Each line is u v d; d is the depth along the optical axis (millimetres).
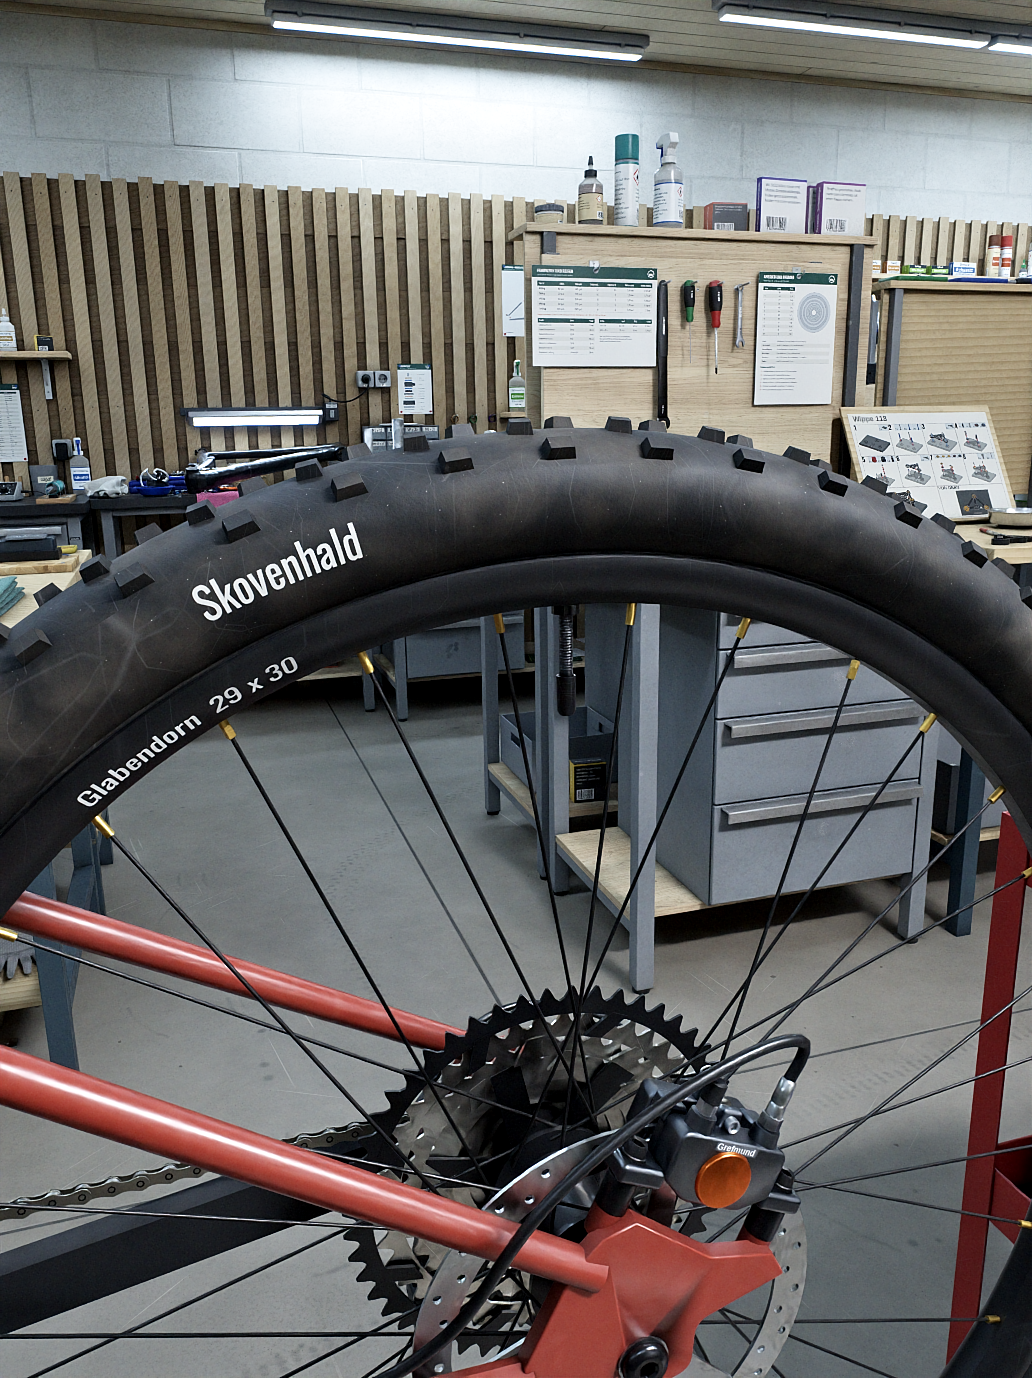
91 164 4078
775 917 2541
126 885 2779
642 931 2168
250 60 4162
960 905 2410
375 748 3927
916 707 2209
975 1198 964
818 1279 1469
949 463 2691
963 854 2381
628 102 4644
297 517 368
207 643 370
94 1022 2138
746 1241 438
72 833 384
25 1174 1703
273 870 2858
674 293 2395
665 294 2366
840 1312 1414
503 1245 392
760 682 2118
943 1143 1740
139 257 4167
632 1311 418
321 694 4734
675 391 2449
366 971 452
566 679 435
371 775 3624
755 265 2439
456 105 4431
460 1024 2109
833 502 429
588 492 394
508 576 404
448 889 2724
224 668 379
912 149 5105
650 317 2377
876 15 4071
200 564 360
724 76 4747
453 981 2273
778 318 2472
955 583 454
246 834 3115
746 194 4904
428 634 4222
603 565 415
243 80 4172
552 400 2365
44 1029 2116
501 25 4135
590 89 4584
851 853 2287
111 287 4158
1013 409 2885
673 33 4302
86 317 4142
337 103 4292
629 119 4662
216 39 4111
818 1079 1914
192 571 359
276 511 369
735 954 2368
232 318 4303
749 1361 475
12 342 4000
